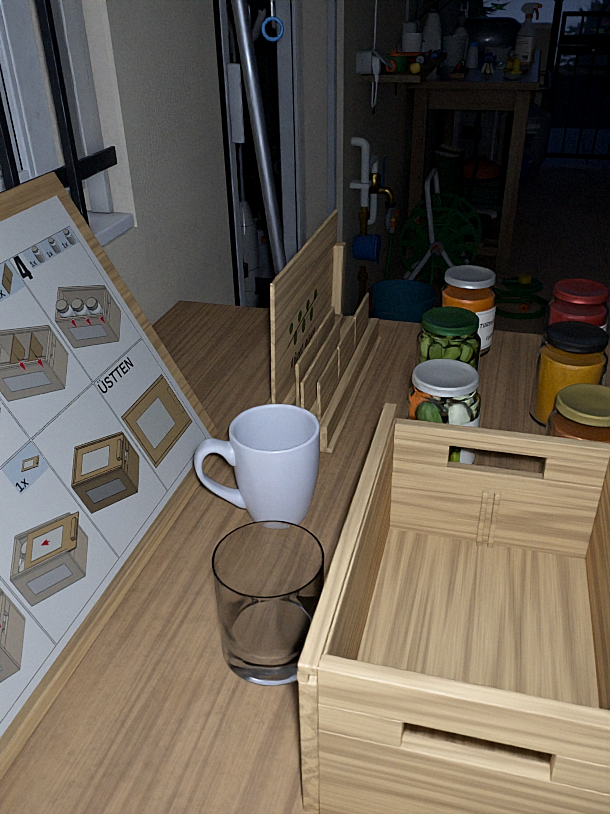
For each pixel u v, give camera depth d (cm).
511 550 65.8
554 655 55.7
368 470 54.6
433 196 314.8
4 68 91.0
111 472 67.0
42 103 98.0
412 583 62.5
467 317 85.0
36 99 96.7
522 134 314.7
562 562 64.4
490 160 461.9
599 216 425.6
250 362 100.5
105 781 48.6
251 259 279.3
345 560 46.3
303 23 205.2
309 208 231.8
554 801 39.7
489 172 424.8
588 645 56.5
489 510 64.8
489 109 315.0
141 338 76.6
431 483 64.9
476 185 421.8
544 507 63.1
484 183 426.7
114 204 104.4
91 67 94.8
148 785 48.3
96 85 96.3
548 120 493.3
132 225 104.1
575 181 495.8
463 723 38.4
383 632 58.0
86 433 65.8
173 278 118.7
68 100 95.2
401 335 106.9
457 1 467.8
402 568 64.1
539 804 40.1
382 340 105.6
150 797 47.6
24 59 93.4
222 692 54.4
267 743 50.7
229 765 49.4
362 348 95.8
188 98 115.8
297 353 87.5
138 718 52.6
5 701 51.4
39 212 69.2
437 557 65.2
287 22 200.7
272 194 126.0
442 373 73.4
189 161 119.0
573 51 495.8
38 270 66.8
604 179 498.8
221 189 133.3
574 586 61.9
